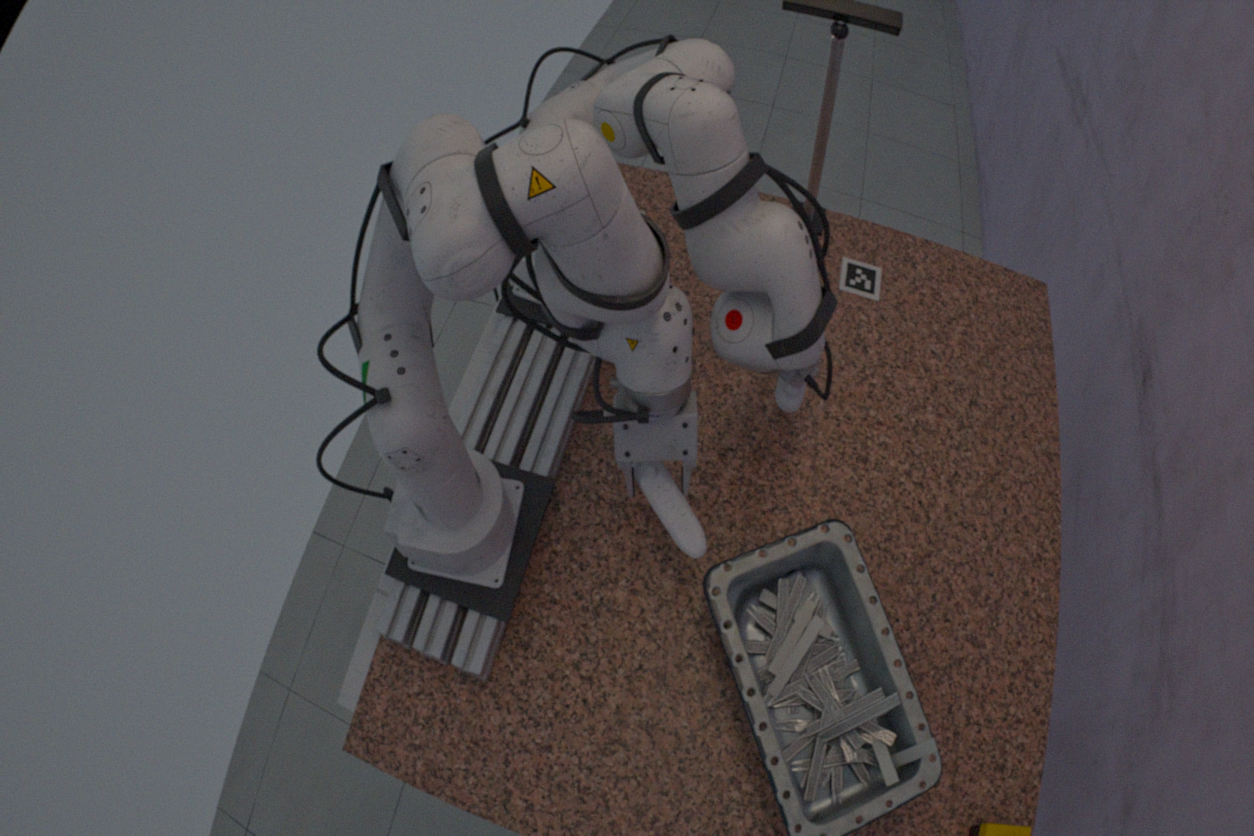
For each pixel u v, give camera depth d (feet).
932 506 2.891
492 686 2.596
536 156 1.442
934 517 2.868
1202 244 2.403
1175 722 2.023
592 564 2.821
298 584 5.456
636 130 1.988
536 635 2.690
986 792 2.309
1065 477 3.936
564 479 2.996
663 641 2.671
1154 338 2.919
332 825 4.523
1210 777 1.633
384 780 4.722
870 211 7.281
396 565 2.666
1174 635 2.237
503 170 1.447
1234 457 2.010
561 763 2.458
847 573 2.534
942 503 2.896
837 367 3.227
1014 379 3.187
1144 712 2.306
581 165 1.459
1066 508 3.824
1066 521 3.783
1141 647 2.508
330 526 5.705
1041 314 3.384
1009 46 6.362
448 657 2.606
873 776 2.382
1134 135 3.219
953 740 2.425
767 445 3.048
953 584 2.725
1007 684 2.508
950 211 7.323
